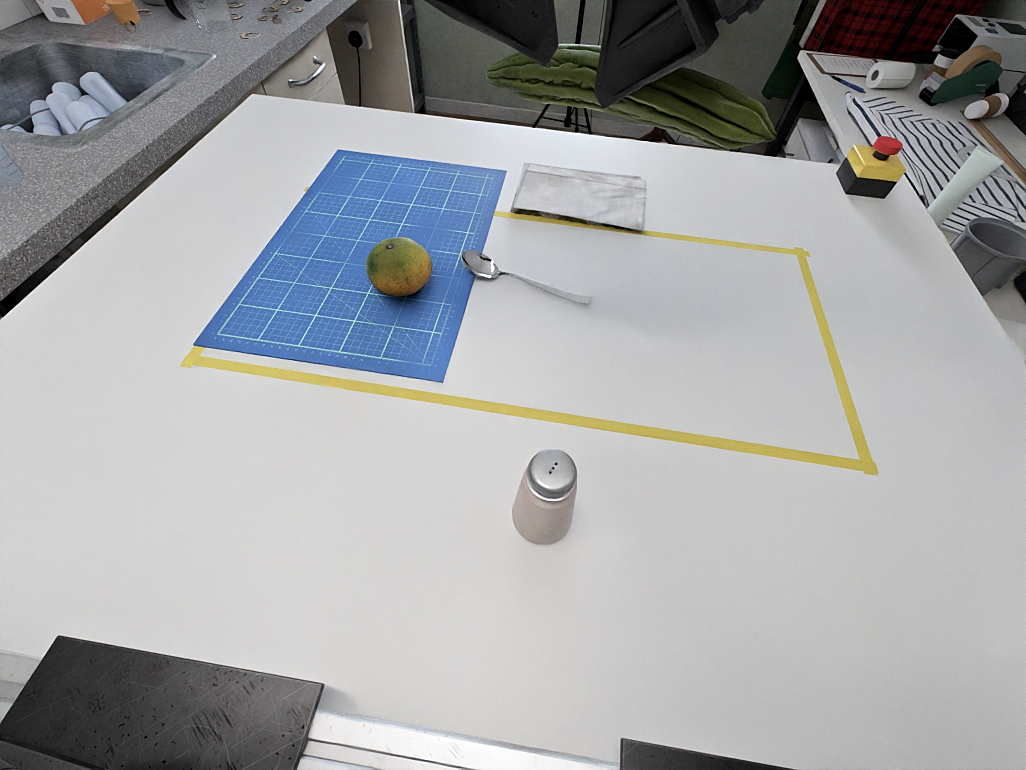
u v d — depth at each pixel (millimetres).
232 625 375
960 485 480
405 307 588
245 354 536
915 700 367
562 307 605
